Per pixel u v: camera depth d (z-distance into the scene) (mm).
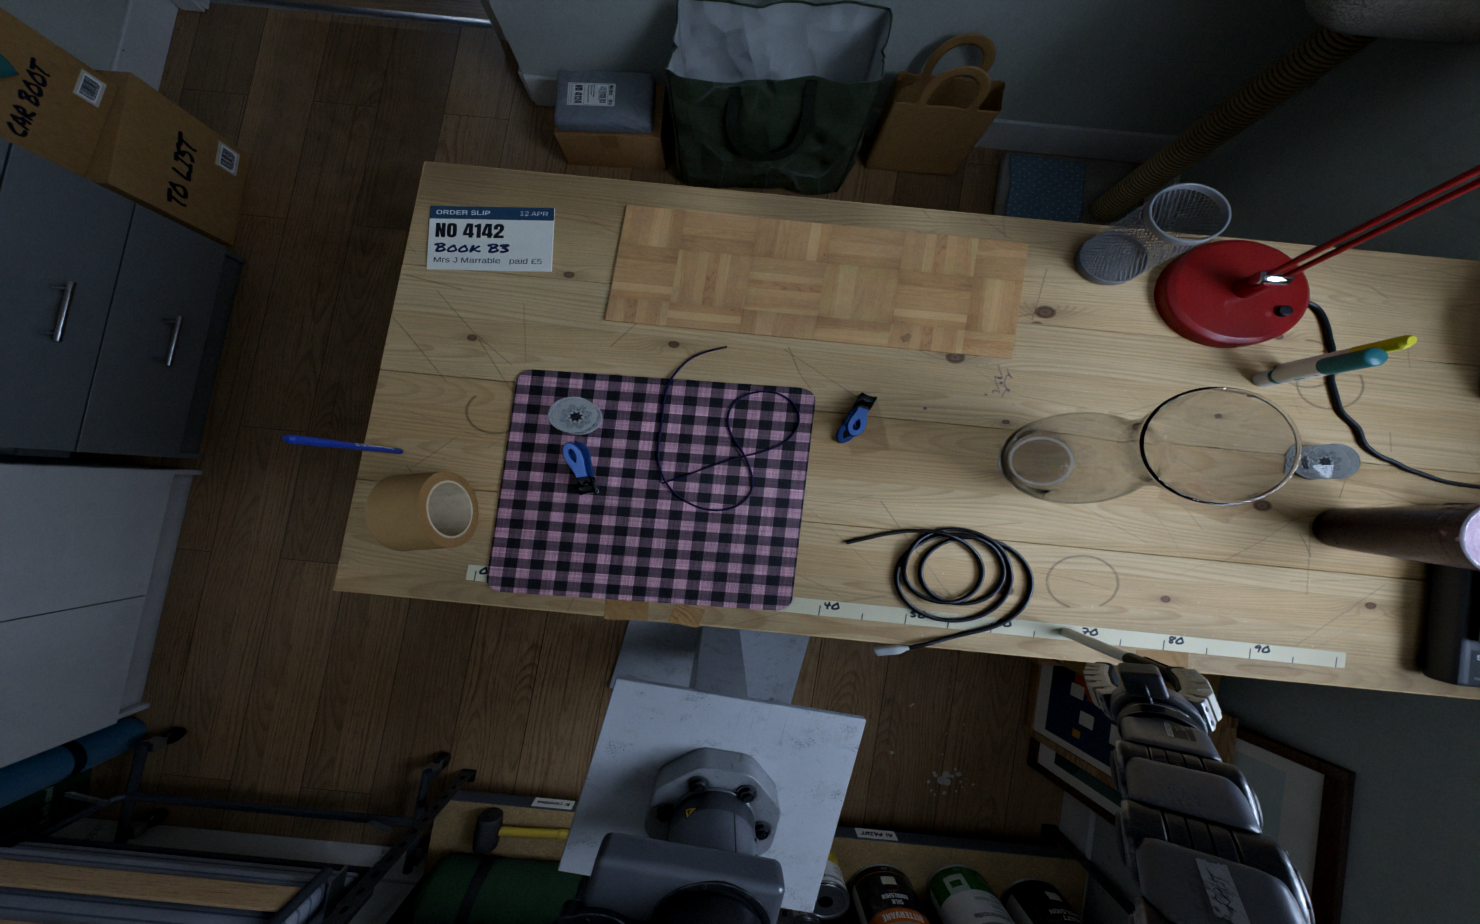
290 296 1309
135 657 1224
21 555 959
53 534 1000
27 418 943
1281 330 532
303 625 1266
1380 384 548
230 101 1335
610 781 603
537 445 538
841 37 1047
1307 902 183
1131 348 548
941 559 536
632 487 536
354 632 1265
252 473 1285
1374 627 534
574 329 547
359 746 1251
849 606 532
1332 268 554
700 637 1130
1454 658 502
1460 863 624
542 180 556
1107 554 537
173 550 1268
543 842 1126
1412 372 548
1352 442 544
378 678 1260
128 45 1258
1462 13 645
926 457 542
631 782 603
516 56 1196
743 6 988
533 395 541
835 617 532
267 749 1250
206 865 952
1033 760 1235
